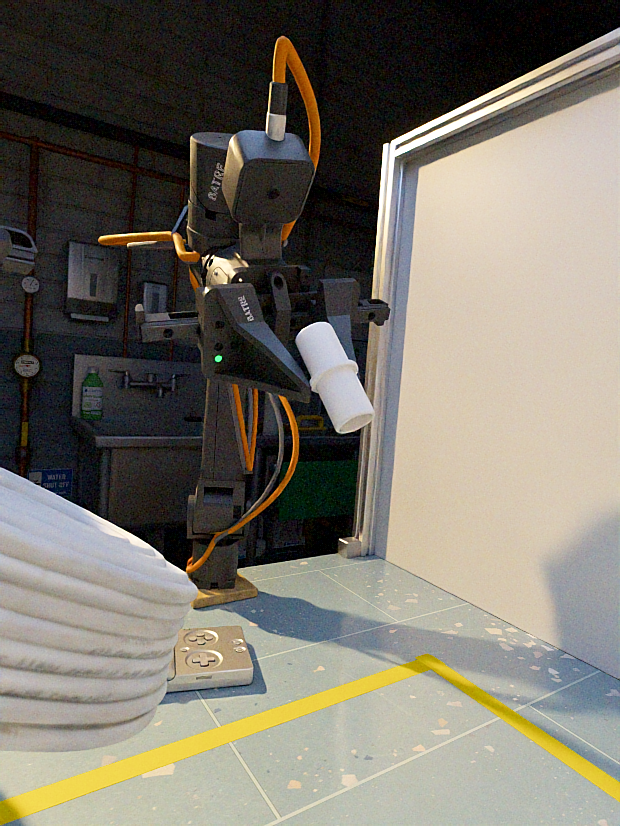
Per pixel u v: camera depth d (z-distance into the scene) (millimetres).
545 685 538
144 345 2295
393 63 2838
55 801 354
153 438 1732
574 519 604
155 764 393
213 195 354
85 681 139
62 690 133
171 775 384
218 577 678
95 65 2089
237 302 295
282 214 329
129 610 149
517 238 678
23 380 1982
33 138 1928
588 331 596
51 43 2004
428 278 810
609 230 580
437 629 643
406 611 686
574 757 434
